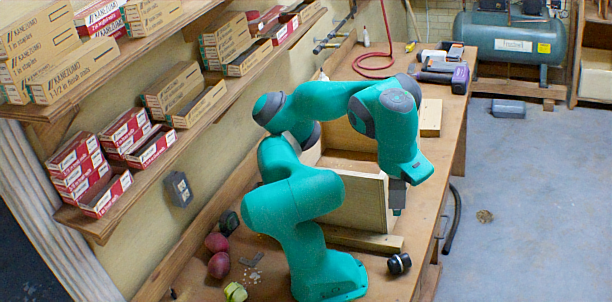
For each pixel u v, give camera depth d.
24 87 0.751
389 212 1.335
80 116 1.048
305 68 2.191
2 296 2.557
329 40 2.420
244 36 1.529
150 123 1.174
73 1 0.970
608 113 3.086
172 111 1.200
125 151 1.102
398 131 0.901
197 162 1.517
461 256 2.325
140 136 1.145
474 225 2.488
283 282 1.309
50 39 0.791
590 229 2.238
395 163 0.956
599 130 2.940
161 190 1.363
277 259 1.390
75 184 0.958
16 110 0.747
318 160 1.776
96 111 1.095
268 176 1.168
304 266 1.149
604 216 2.283
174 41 1.340
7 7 0.799
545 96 3.251
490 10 3.170
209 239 1.414
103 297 1.133
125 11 0.895
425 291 1.942
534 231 2.342
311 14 1.739
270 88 1.910
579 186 2.536
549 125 3.113
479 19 3.216
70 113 0.779
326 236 1.398
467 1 3.614
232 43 1.470
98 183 0.978
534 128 3.119
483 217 2.516
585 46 3.300
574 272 2.039
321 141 1.786
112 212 0.930
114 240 1.191
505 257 2.247
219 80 1.298
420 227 1.392
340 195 1.062
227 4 1.209
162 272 1.320
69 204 0.982
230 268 1.388
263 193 1.047
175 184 1.353
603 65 3.274
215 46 1.391
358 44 2.647
